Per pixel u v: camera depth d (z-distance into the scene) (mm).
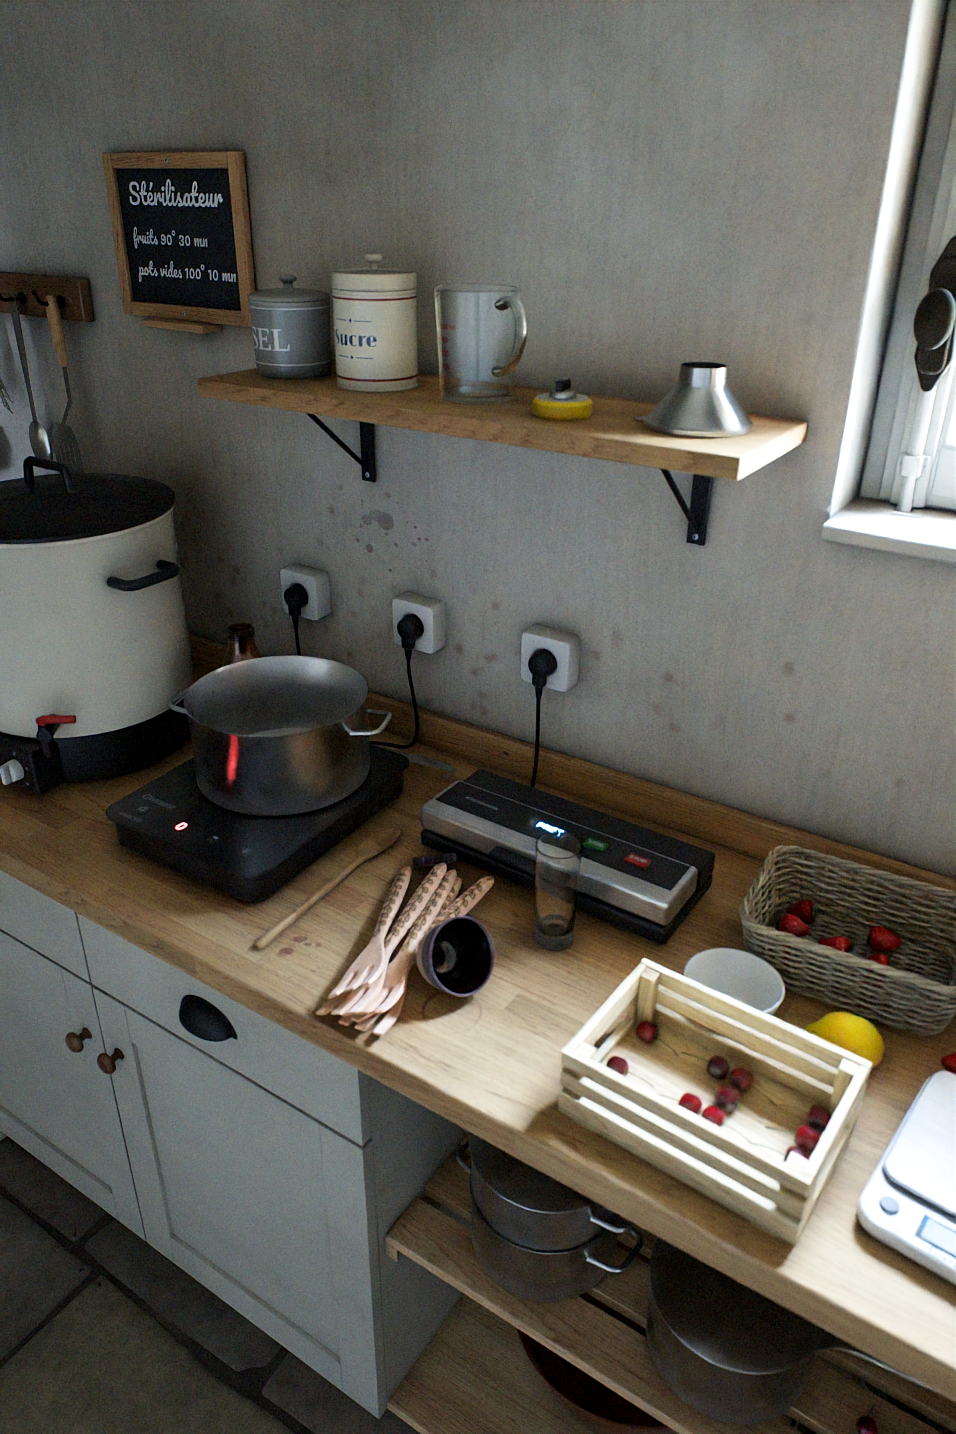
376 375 1312
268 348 1383
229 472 1754
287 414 1630
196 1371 1659
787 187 1106
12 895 1523
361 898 1347
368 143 1367
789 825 1405
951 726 1229
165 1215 1664
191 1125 1499
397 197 1373
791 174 1099
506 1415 1499
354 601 1705
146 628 1535
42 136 1698
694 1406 1160
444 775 1622
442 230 1355
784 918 1258
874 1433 1122
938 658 1207
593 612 1451
